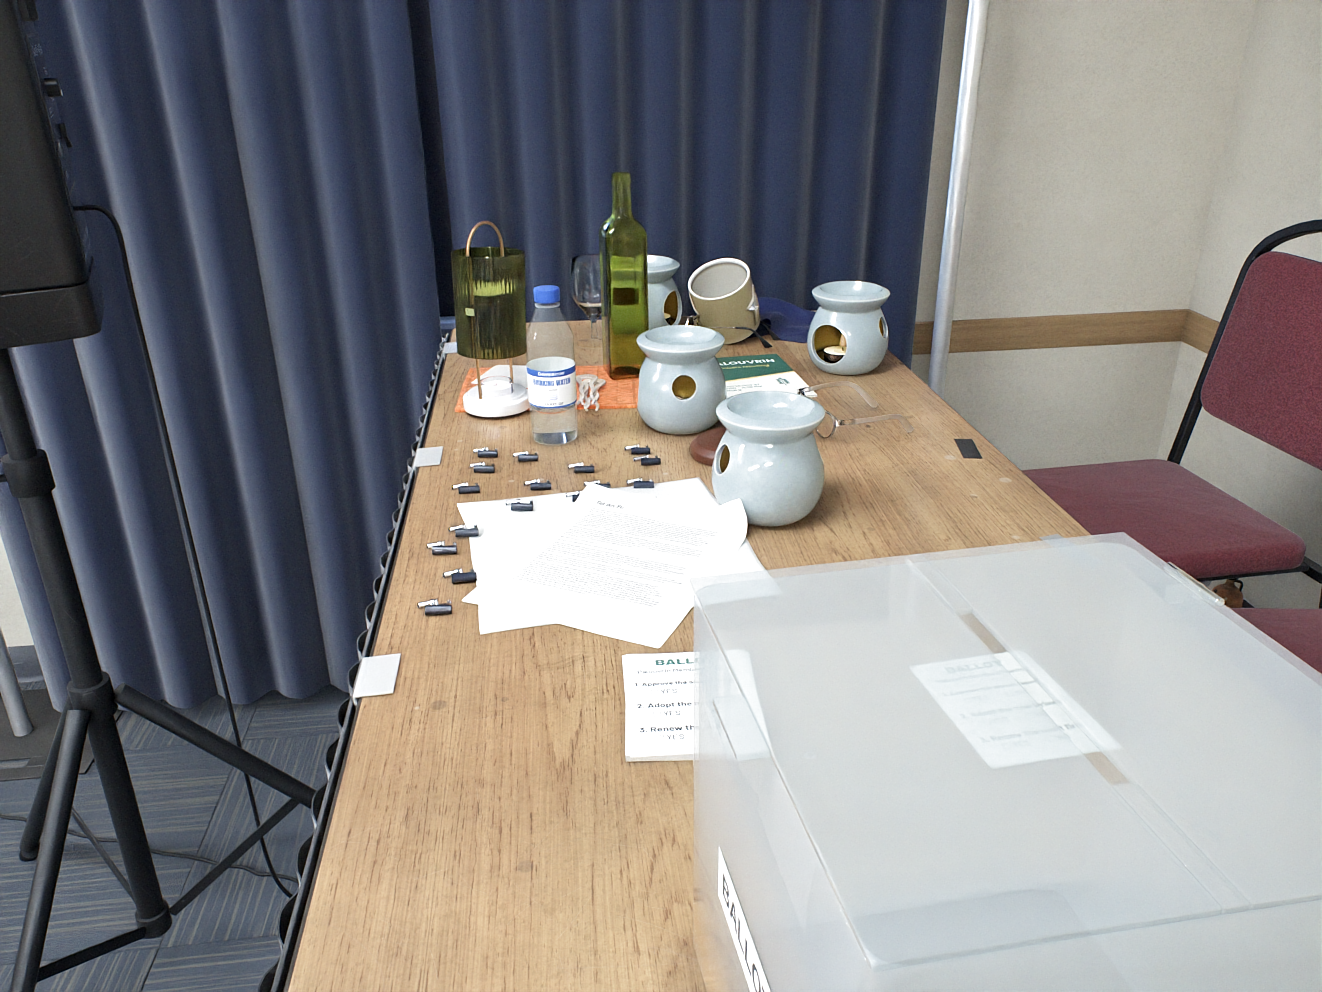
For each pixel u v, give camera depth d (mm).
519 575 1077
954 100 2400
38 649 2477
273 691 2691
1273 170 2348
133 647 2493
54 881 1577
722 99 2107
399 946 651
